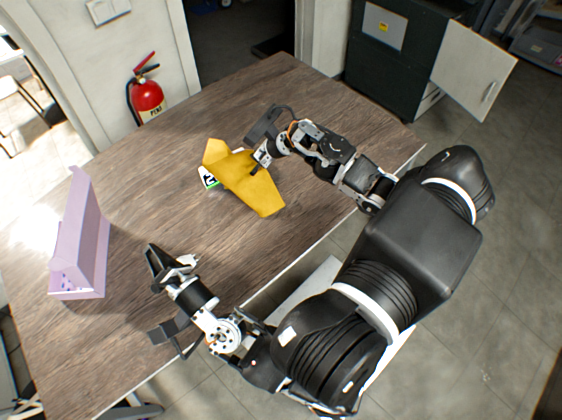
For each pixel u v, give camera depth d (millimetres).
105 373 693
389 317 292
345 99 1204
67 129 2212
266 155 737
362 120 1141
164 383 1295
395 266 307
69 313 774
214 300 481
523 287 1473
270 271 848
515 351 1293
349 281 322
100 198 981
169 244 892
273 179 1003
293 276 1574
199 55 2635
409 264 294
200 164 1041
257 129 681
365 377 308
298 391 426
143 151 1082
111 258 868
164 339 430
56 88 1089
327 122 1134
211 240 897
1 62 1558
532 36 2778
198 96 1231
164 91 1386
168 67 1306
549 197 1797
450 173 377
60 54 889
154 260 491
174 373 1323
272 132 703
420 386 1260
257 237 901
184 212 947
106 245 880
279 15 3055
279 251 878
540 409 1152
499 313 1409
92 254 761
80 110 1107
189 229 916
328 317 294
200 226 921
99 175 1033
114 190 996
